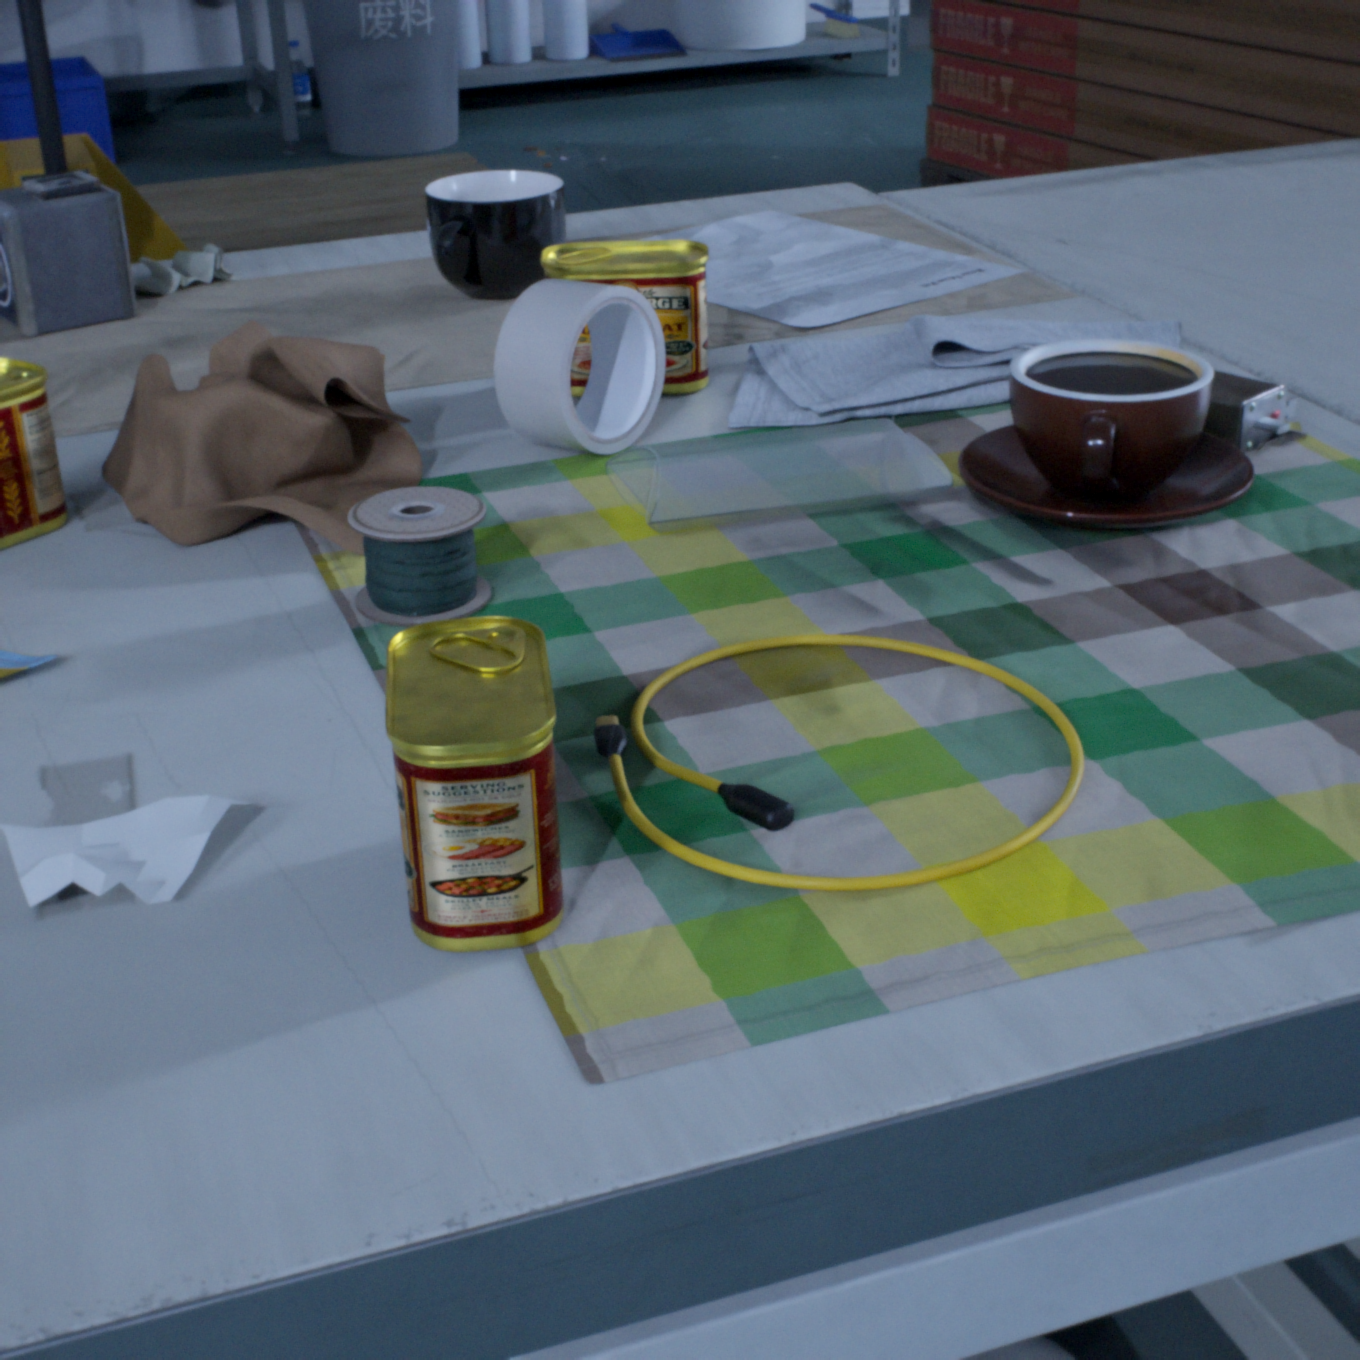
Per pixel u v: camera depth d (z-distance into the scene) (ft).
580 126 18.781
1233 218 5.301
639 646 3.049
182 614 3.213
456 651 2.425
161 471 3.579
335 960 2.323
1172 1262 2.348
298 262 5.180
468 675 2.365
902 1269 2.201
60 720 2.891
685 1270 2.022
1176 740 2.732
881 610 3.136
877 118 18.702
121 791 2.698
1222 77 12.118
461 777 2.211
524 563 3.346
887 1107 2.055
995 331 4.241
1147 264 4.918
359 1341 1.916
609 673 2.969
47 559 3.436
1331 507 3.466
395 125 17.710
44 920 2.418
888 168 16.793
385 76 17.490
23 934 2.392
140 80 18.747
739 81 20.637
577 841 2.540
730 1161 1.991
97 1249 1.901
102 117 17.594
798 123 18.601
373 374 3.694
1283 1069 2.206
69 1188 1.980
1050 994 2.222
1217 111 12.249
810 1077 2.103
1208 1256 2.366
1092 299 4.659
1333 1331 4.183
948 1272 2.226
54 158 9.633
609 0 20.612
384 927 2.382
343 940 2.360
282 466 3.580
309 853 2.539
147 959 2.336
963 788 2.632
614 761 2.664
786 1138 2.016
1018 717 2.802
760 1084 2.095
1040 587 3.200
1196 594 3.158
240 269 5.135
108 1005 2.256
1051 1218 2.263
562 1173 1.979
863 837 2.529
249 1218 1.934
